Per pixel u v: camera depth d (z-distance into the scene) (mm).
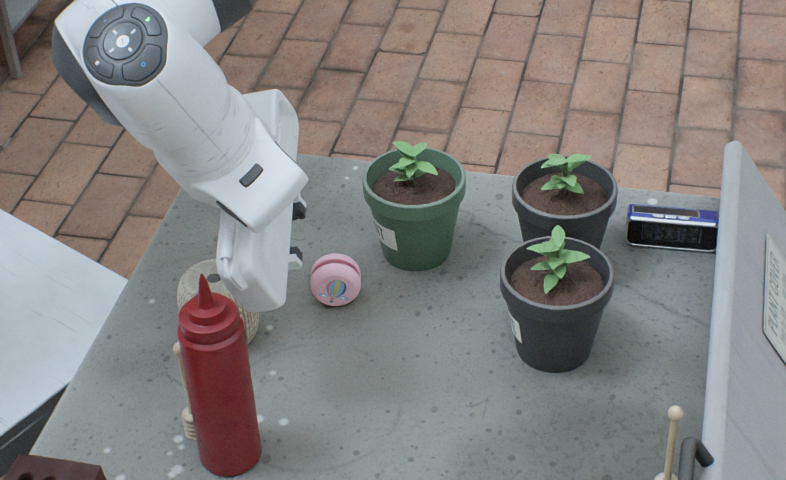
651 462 1213
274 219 1216
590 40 3300
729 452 1143
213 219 1505
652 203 1499
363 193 1398
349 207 1513
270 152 1130
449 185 1401
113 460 1238
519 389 1288
